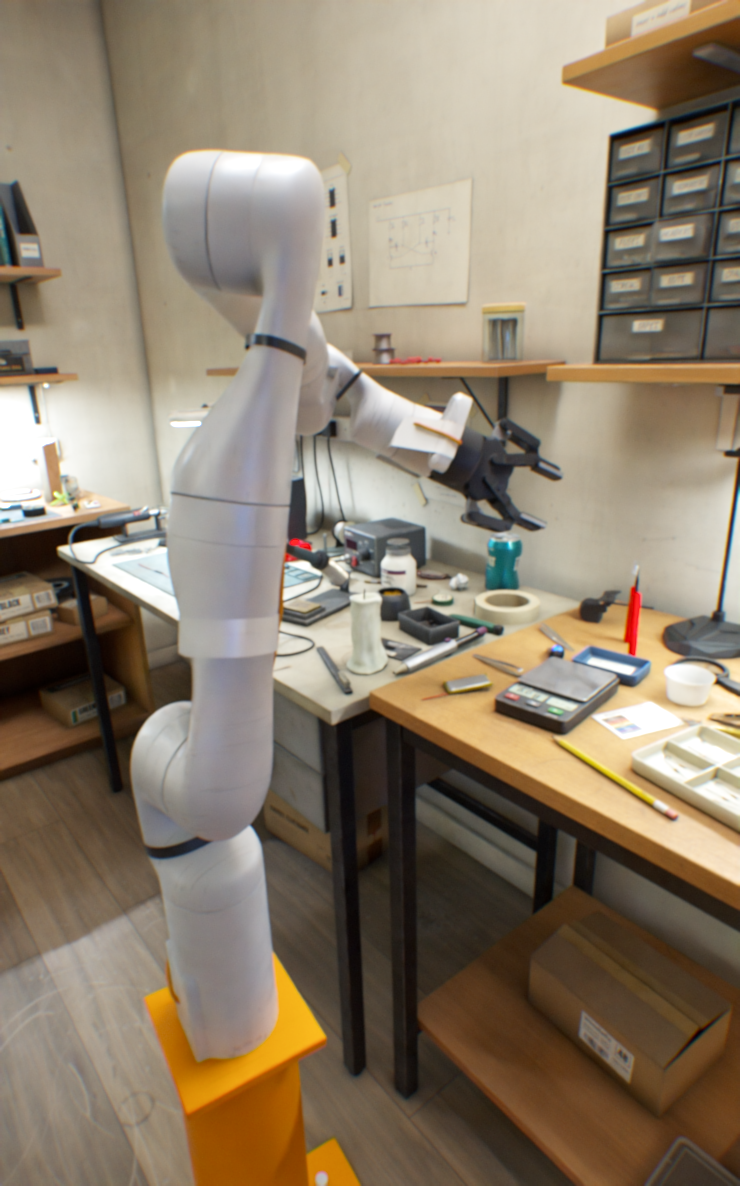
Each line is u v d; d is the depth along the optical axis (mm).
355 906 1128
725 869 618
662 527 1179
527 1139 1138
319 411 782
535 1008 1178
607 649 1062
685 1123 998
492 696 939
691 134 842
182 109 2013
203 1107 619
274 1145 693
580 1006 1086
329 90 1540
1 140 2169
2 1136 1179
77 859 1824
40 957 1528
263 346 493
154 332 2493
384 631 1221
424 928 1559
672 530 1166
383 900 1644
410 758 988
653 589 1219
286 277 482
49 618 2174
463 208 1336
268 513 523
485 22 1211
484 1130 1154
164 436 2632
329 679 1055
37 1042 1338
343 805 1053
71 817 1993
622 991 1073
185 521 517
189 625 526
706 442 1089
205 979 624
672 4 815
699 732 812
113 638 2519
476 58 1241
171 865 603
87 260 2399
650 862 691
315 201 489
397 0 1343
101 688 1986
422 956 1488
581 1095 1040
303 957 1499
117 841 1886
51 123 2238
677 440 1124
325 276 1696
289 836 1828
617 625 1147
